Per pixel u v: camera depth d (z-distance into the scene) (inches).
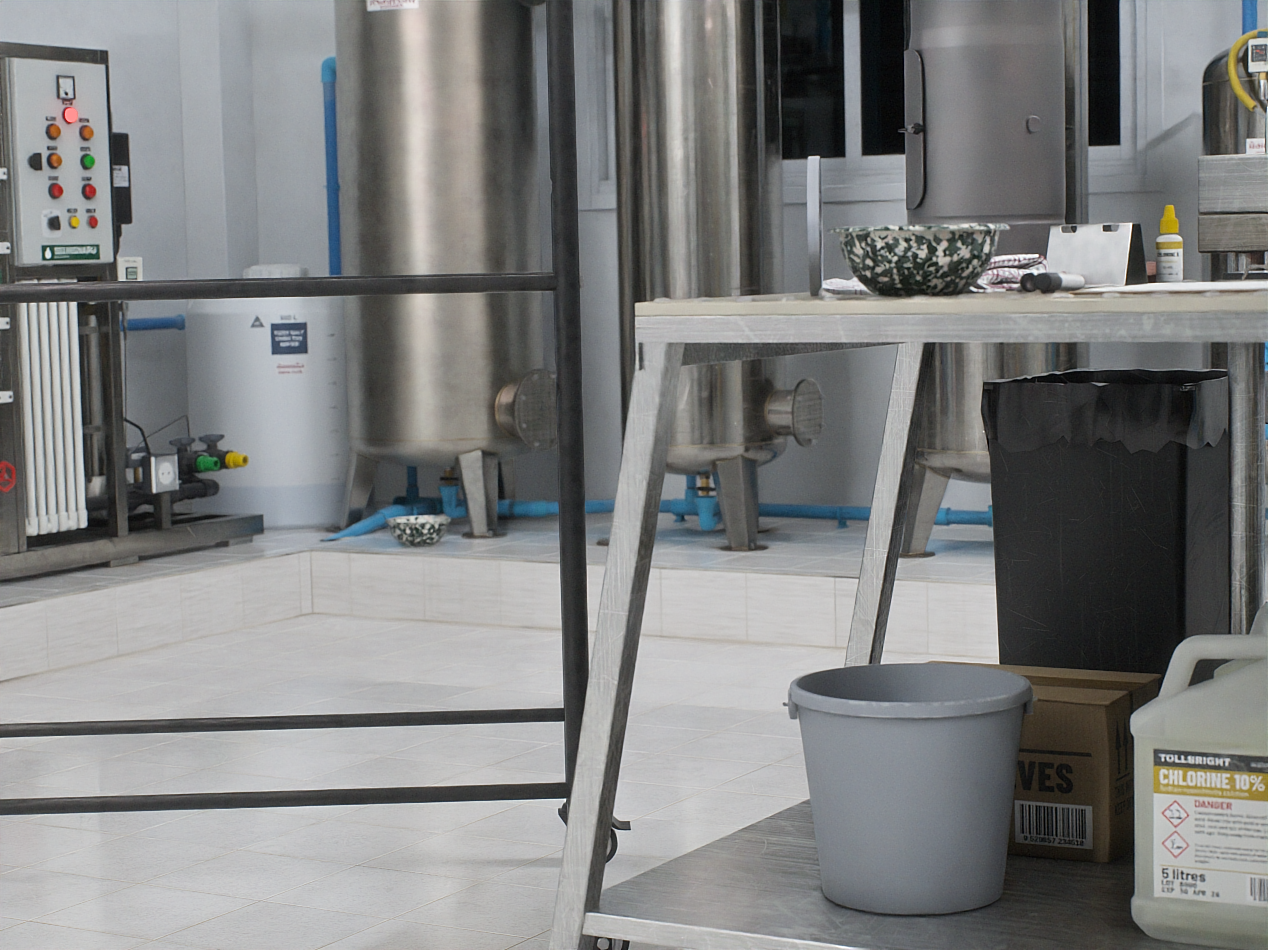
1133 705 97.50
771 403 224.05
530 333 240.89
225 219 274.61
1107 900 90.70
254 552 228.82
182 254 277.14
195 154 275.81
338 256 271.35
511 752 164.33
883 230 83.75
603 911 90.77
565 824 132.53
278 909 126.00
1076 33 207.90
